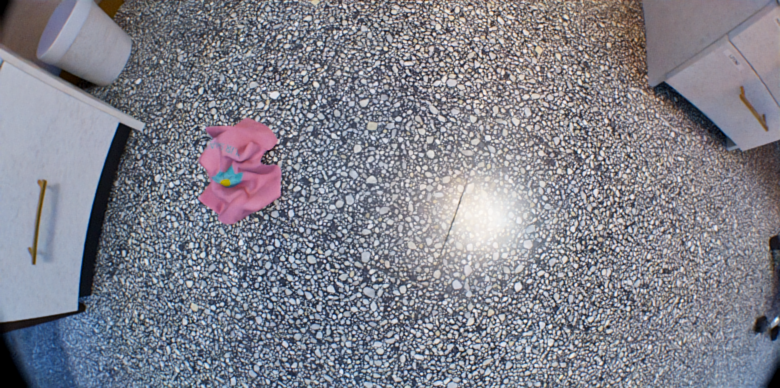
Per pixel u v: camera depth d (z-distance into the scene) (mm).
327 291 472
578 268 478
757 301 441
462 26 550
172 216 487
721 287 460
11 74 151
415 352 456
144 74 537
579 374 443
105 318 444
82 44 379
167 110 521
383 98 524
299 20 551
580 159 510
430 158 507
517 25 553
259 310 464
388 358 454
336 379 446
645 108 530
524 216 493
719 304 452
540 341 457
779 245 419
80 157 348
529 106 524
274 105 521
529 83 532
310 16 553
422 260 481
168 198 493
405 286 474
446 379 448
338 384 445
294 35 545
